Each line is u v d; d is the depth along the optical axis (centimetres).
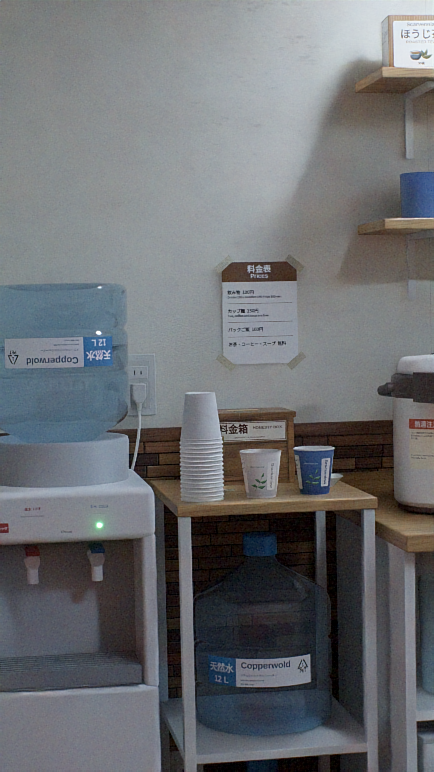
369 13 294.3
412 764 250.3
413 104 296.6
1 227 284.3
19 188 284.5
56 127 285.2
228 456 277.3
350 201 295.3
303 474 261.3
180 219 289.9
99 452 253.5
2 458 254.1
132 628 262.4
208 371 292.2
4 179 284.0
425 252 298.3
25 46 283.5
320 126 293.7
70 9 284.6
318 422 295.4
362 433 296.5
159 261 289.6
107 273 288.0
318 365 295.8
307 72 292.7
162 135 288.6
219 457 255.8
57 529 246.9
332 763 299.2
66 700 248.5
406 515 268.2
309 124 293.3
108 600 261.4
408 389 268.0
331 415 296.7
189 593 251.6
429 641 283.1
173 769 292.9
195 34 288.8
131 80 287.1
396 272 297.5
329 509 254.4
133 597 262.1
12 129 283.8
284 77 292.0
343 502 254.7
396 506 280.7
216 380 292.5
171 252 289.9
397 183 296.8
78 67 285.3
